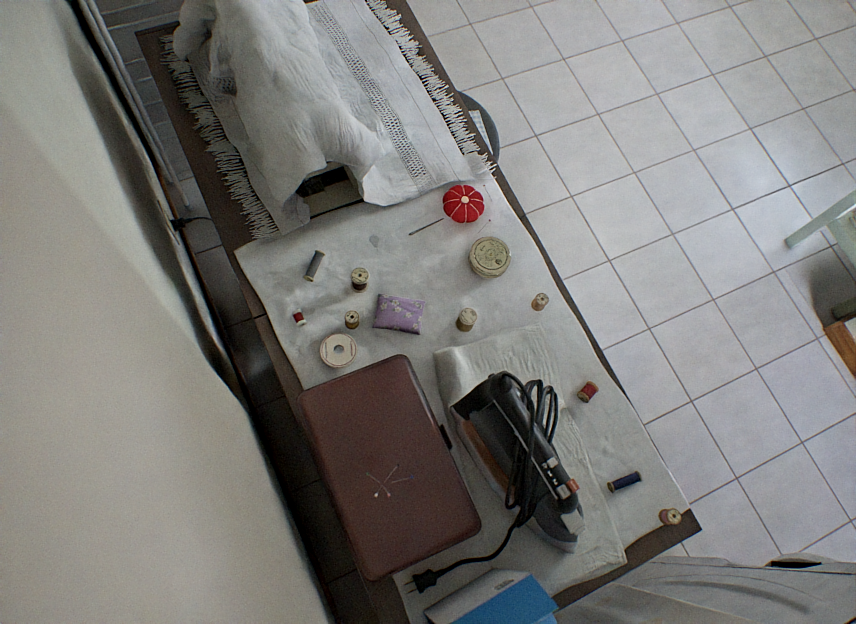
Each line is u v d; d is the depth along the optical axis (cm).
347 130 100.0
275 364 109.7
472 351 114.2
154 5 143.6
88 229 39.6
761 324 209.9
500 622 76.3
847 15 260.7
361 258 117.8
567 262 208.1
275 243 116.5
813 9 259.3
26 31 70.3
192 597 28.7
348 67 130.0
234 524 47.8
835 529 191.1
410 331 113.0
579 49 237.2
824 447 198.9
